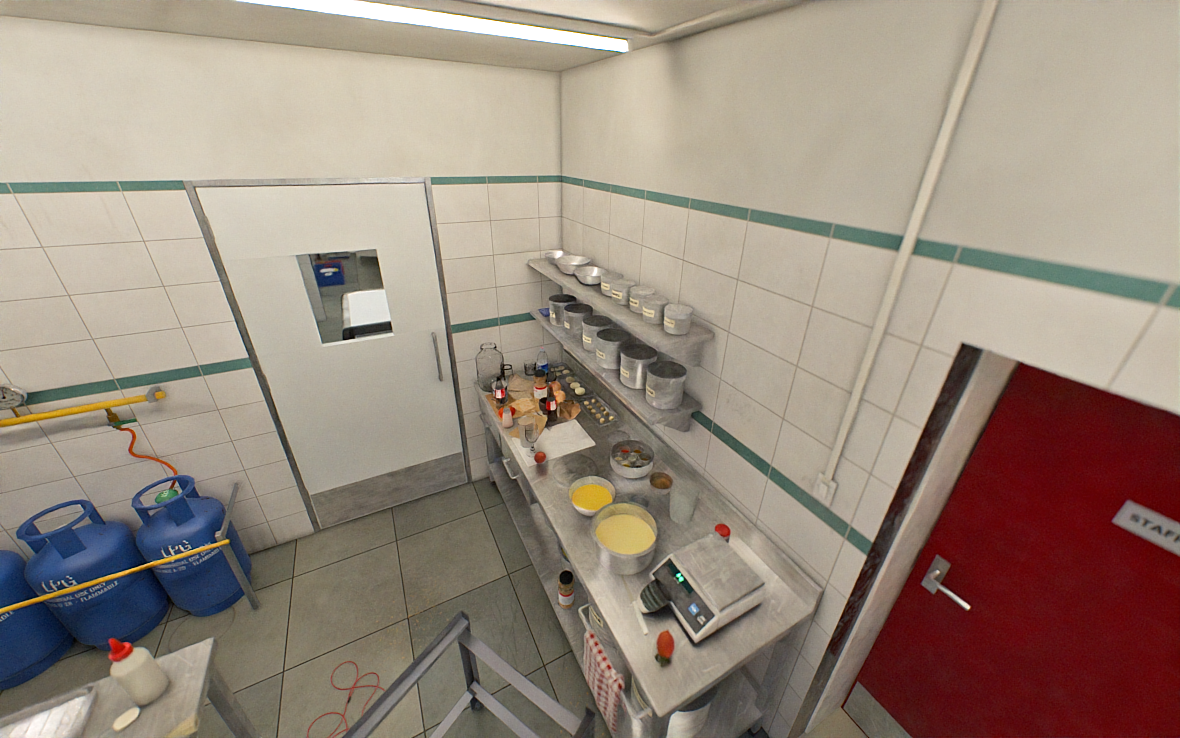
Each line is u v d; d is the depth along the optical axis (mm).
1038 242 816
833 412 1269
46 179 1631
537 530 2545
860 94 1038
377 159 2104
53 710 1178
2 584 1825
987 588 1330
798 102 1180
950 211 927
